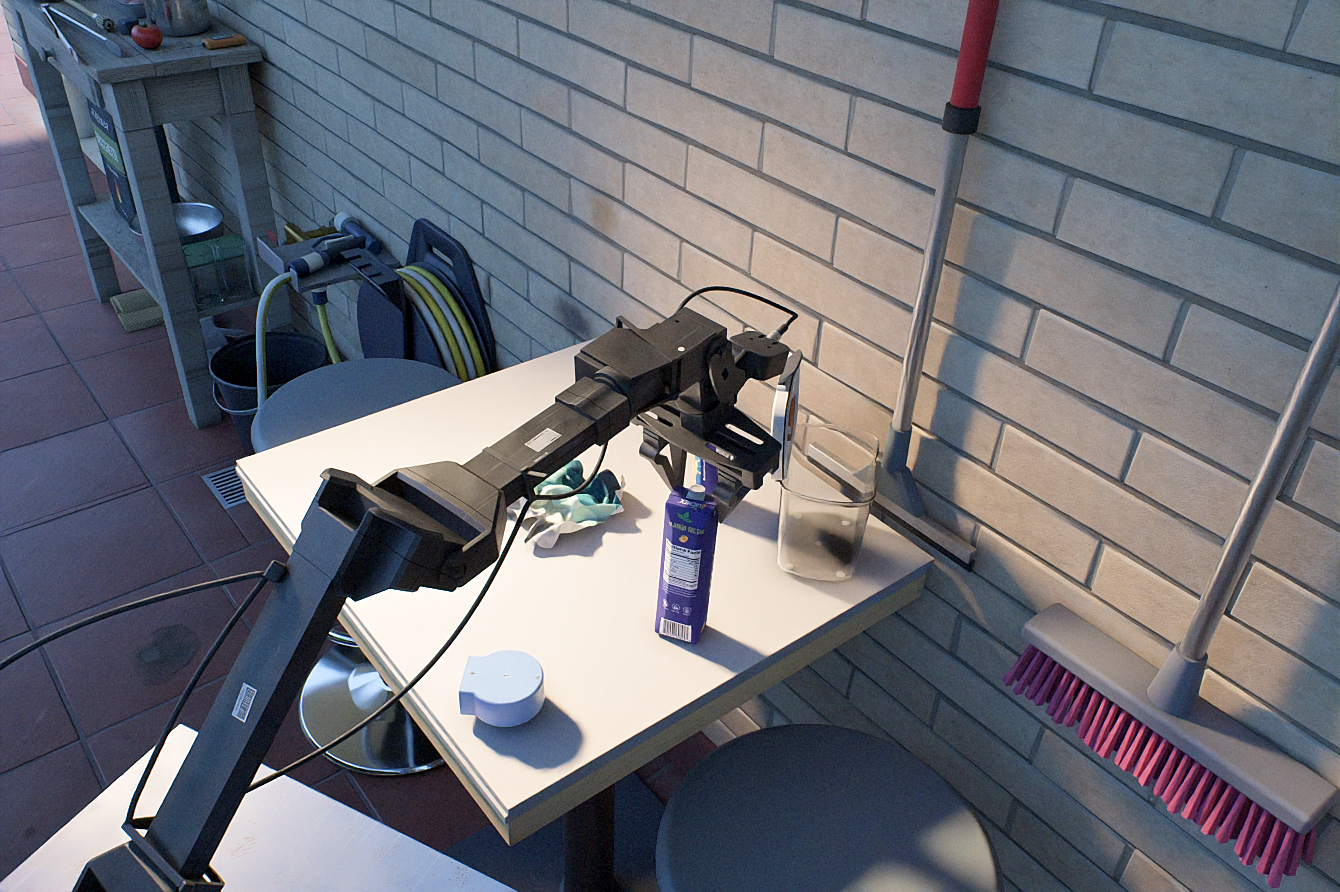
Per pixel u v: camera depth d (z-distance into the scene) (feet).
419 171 6.476
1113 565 3.463
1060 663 3.493
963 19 3.238
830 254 4.002
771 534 4.123
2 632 7.006
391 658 3.534
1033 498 3.649
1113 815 3.818
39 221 11.943
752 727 5.572
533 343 6.063
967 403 3.725
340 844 2.960
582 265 5.414
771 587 3.883
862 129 3.680
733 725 5.717
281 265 6.893
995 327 3.522
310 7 6.925
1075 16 2.965
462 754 3.260
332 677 6.687
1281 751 3.174
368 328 6.982
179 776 2.266
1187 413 3.091
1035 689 3.639
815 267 4.084
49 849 2.918
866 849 3.557
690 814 3.654
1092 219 3.122
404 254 7.059
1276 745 3.223
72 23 7.827
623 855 5.798
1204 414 3.052
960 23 3.250
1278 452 2.777
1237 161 2.767
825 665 4.883
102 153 9.530
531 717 3.299
